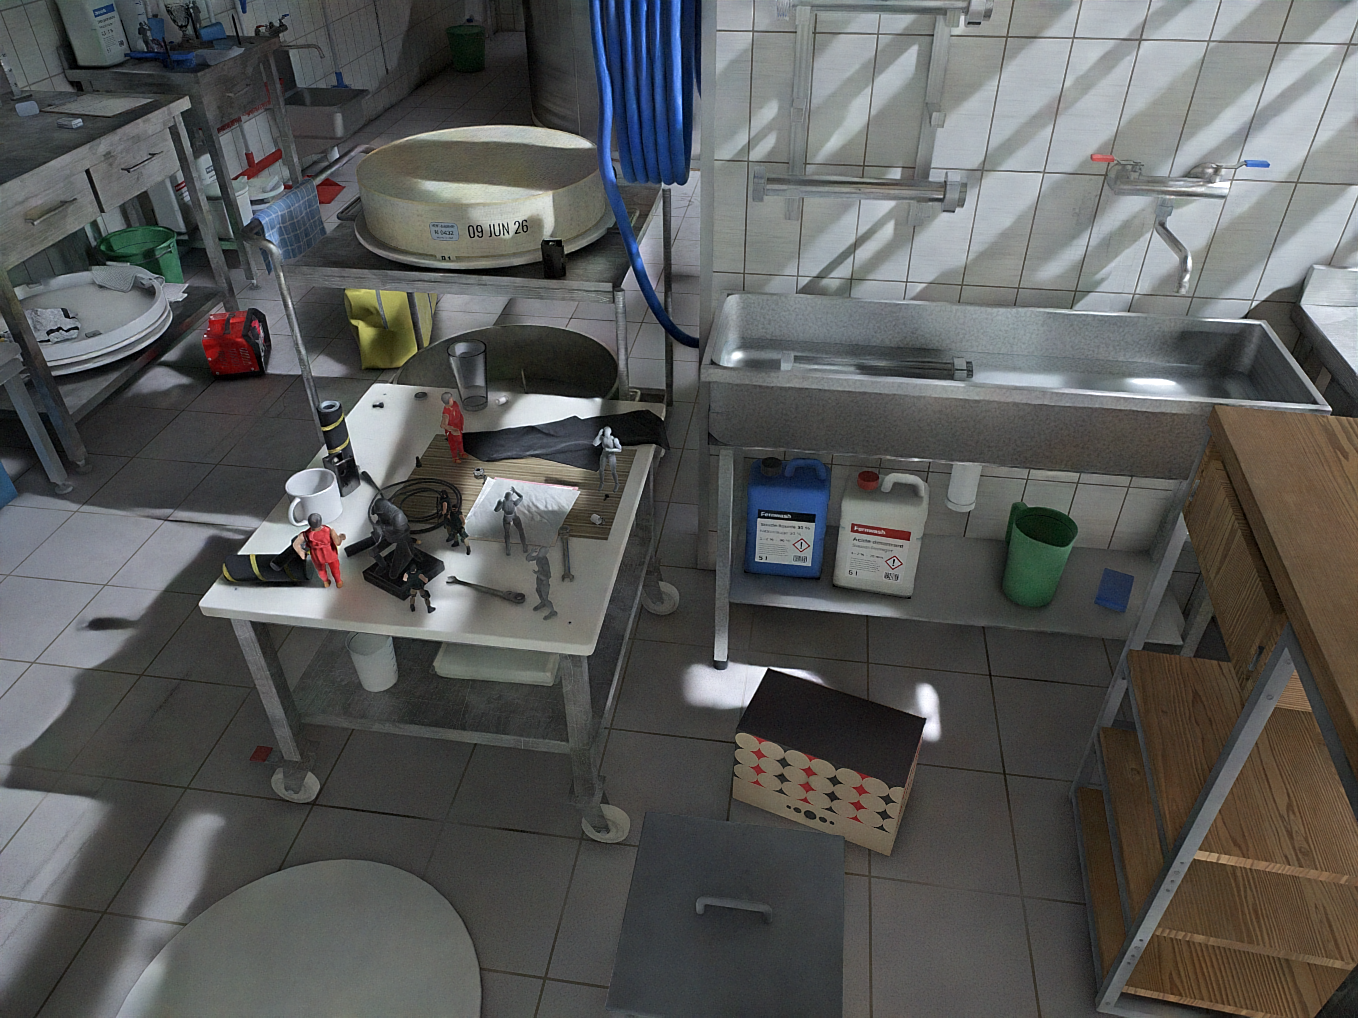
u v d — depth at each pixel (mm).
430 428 2187
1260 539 1308
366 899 1930
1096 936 1820
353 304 3528
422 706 1991
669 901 1460
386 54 6478
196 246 4230
